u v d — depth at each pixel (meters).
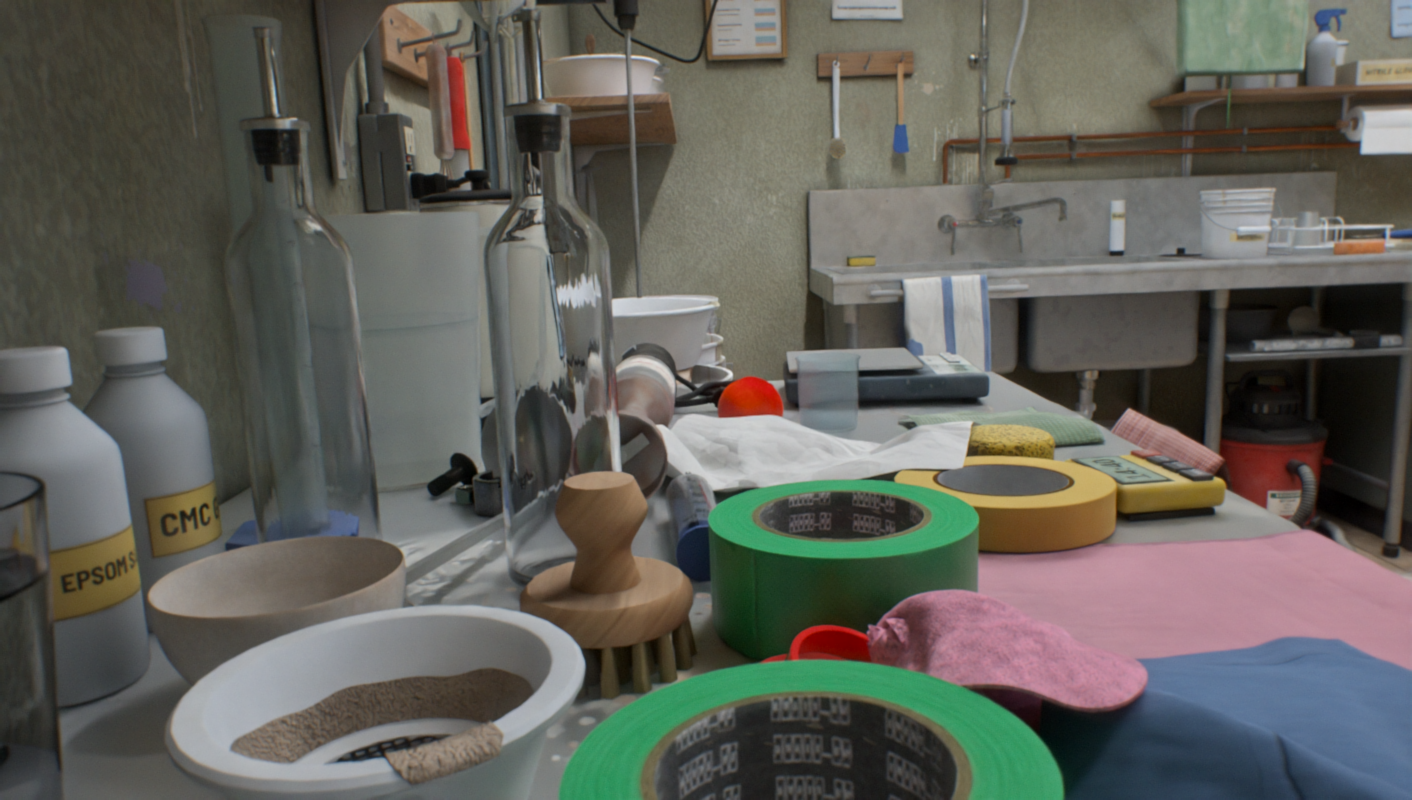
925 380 0.999
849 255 3.273
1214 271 2.784
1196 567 0.535
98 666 0.428
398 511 0.702
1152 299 2.832
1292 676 0.374
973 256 3.286
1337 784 0.268
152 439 0.488
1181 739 0.291
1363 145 3.071
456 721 0.372
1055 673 0.308
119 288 0.628
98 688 0.429
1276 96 3.072
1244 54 2.734
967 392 0.999
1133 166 3.294
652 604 0.417
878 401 1.040
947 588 0.432
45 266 0.557
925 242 3.273
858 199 3.242
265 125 0.517
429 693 0.374
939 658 0.329
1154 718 0.298
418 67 1.282
